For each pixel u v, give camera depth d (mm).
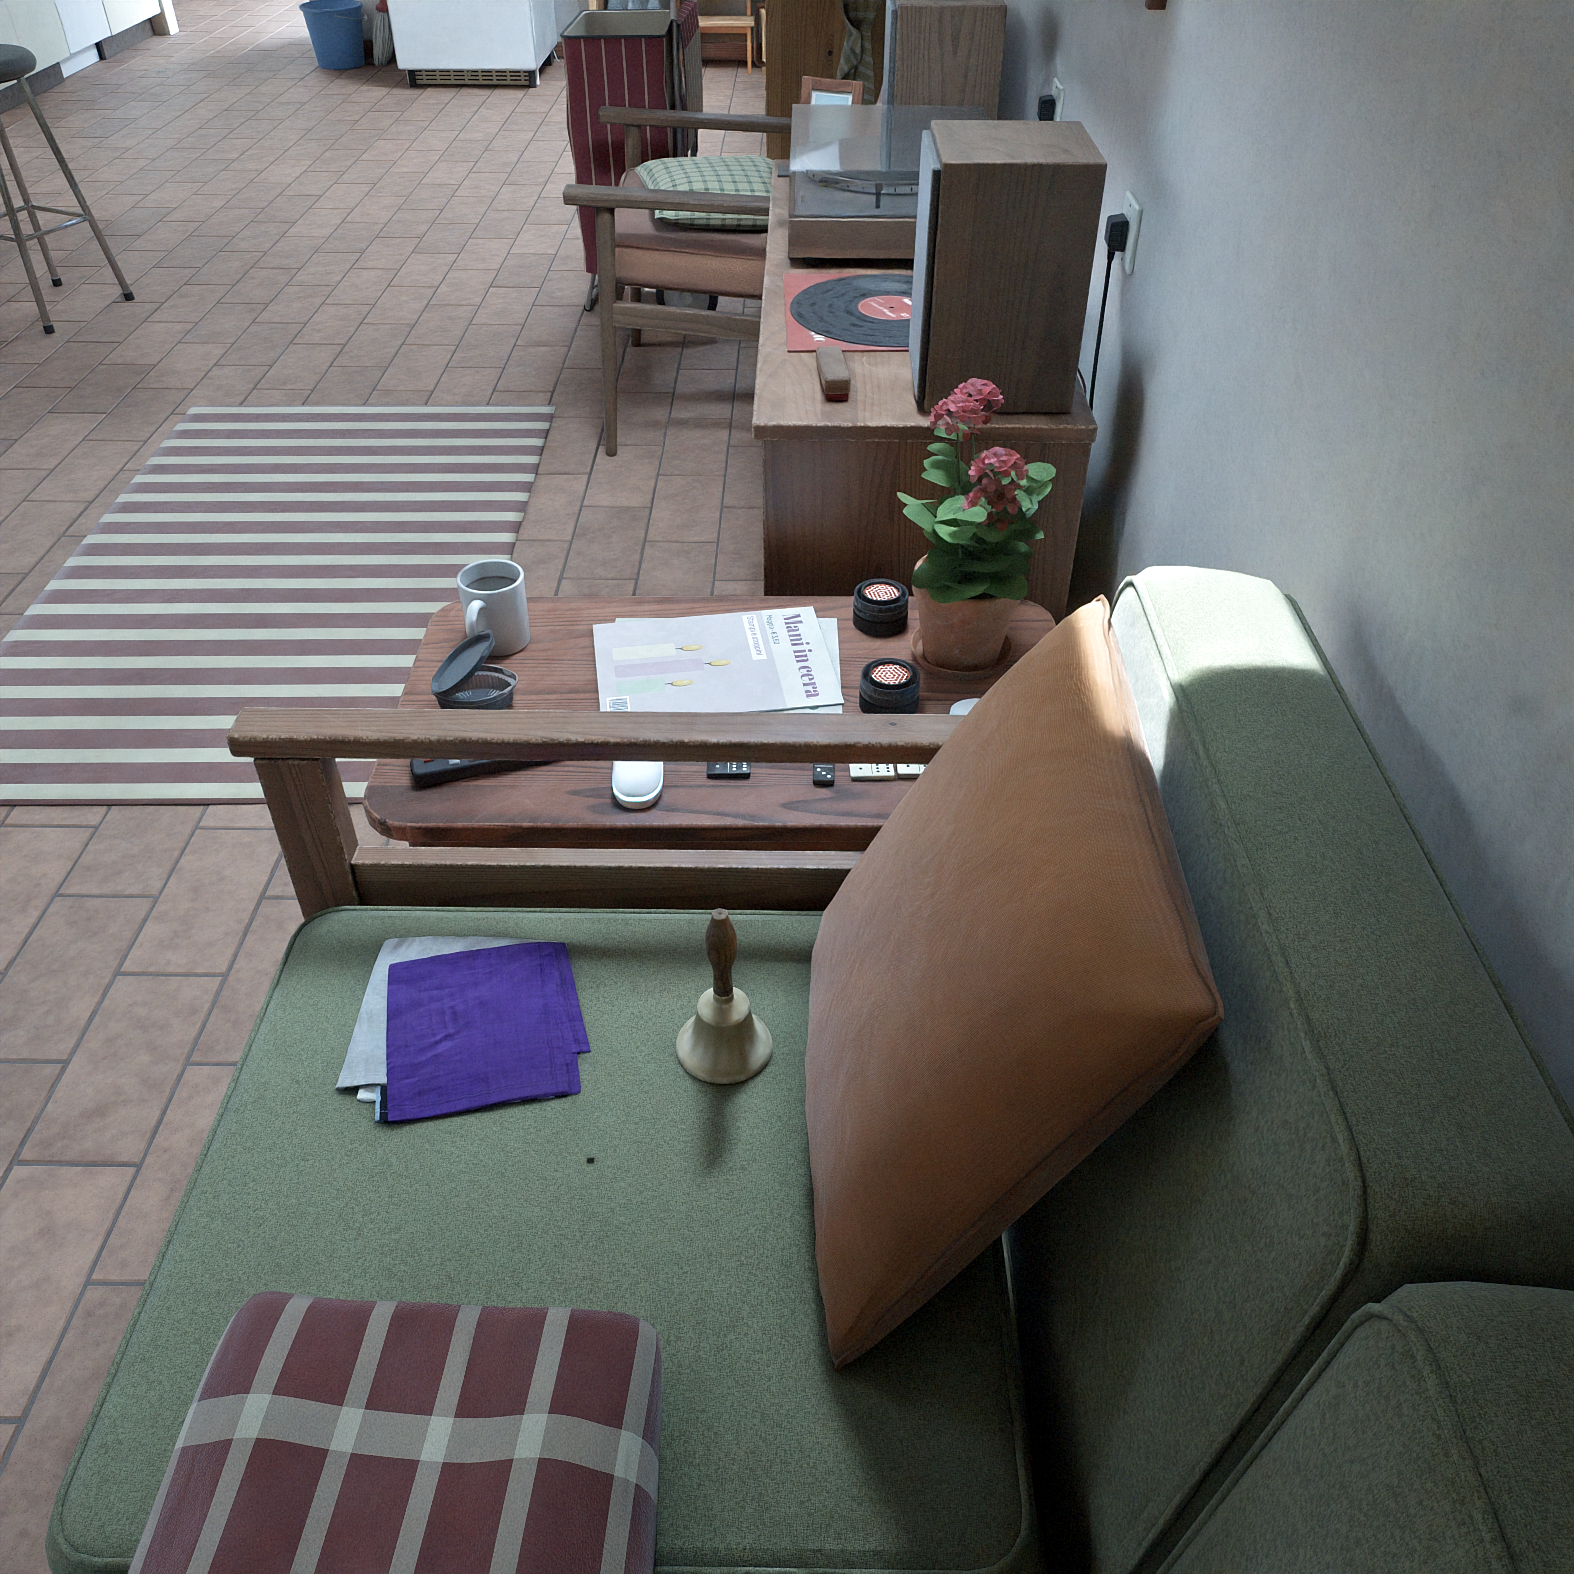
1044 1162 781
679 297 3592
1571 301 743
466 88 5855
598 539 2731
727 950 1048
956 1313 961
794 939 1248
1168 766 885
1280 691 894
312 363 3443
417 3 5594
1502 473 814
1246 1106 705
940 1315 958
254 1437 786
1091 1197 916
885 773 1442
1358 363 1027
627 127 3193
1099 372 1925
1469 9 861
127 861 1973
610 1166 1046
